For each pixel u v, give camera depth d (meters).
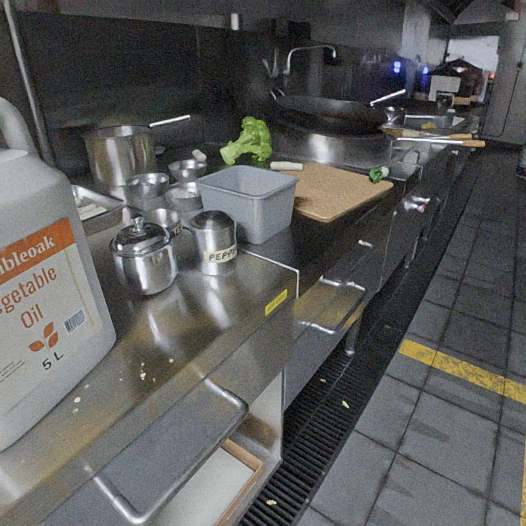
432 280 1.938
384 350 1.458
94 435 0.286
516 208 3.024
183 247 0.601
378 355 1.436
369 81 2.607
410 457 1.027
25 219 0.253
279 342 0.562
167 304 0.460
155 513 0.318
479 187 3.532
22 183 0.251
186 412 0.395
